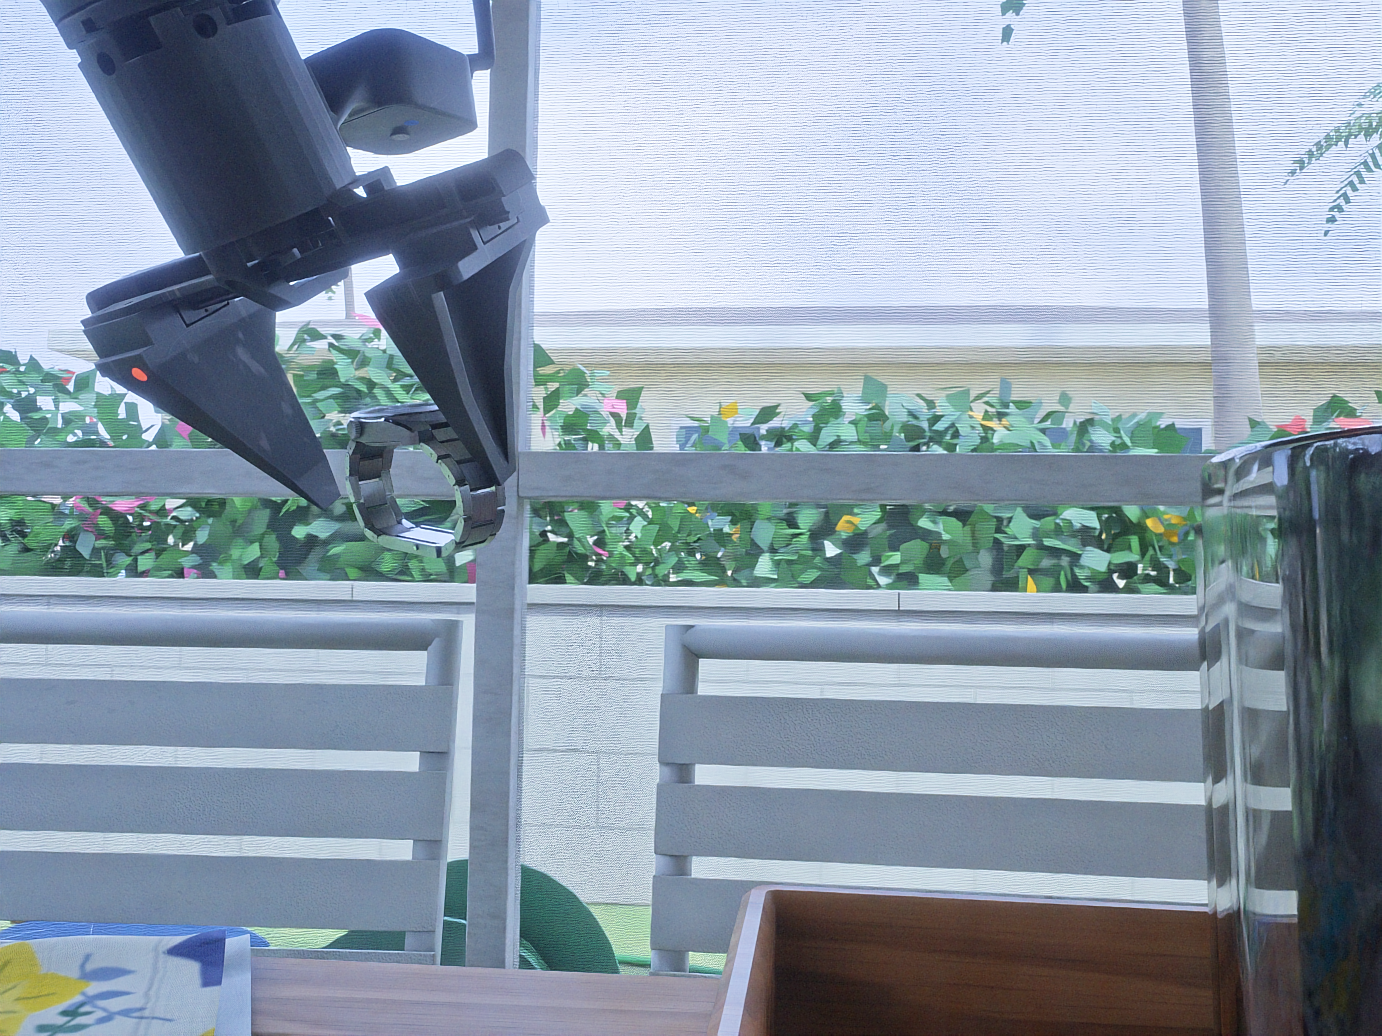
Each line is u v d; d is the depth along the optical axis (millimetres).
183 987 345
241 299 369
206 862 720
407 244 295
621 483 888
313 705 741
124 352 345
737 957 252
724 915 678
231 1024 329
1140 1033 290
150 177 297
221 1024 329
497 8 921
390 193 298
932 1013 297
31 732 743
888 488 869
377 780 728
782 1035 302
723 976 246
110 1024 316
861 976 300
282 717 740
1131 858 657
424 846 719
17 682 751
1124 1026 291
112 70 284
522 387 908
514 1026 339
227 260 303
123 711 744
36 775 736
